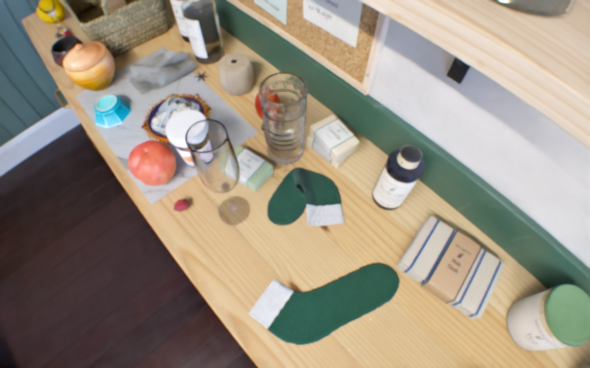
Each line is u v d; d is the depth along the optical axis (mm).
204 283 509
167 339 1289
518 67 163
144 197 584
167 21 816
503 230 511
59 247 1474
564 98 152
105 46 740
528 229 467
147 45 805
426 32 194
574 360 444
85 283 1393
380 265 523
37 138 1717
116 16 702
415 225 563
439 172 550
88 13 880
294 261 529
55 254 1456
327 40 571
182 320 1329
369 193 594
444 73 443
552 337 383
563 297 397
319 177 606
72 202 1597
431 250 506
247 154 601
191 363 1246
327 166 622
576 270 432
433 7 179
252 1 667
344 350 463
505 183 473
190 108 679
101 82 685
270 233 552
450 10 175
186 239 545
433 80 465
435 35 190
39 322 1296
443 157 522
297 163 625
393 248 541
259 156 632
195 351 1270
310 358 457
